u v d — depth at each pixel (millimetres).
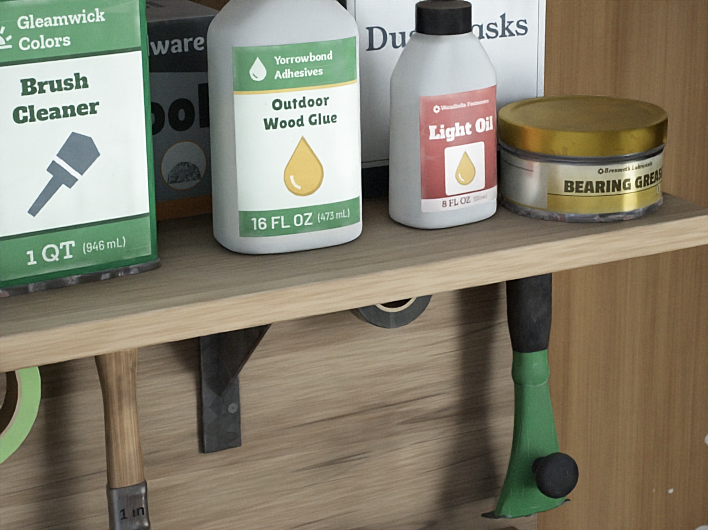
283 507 1268
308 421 1259
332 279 943
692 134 1368
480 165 1033
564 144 1026
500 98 1119
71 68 907
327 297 943
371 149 1089
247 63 952
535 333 1271
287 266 965
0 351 864
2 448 1103
